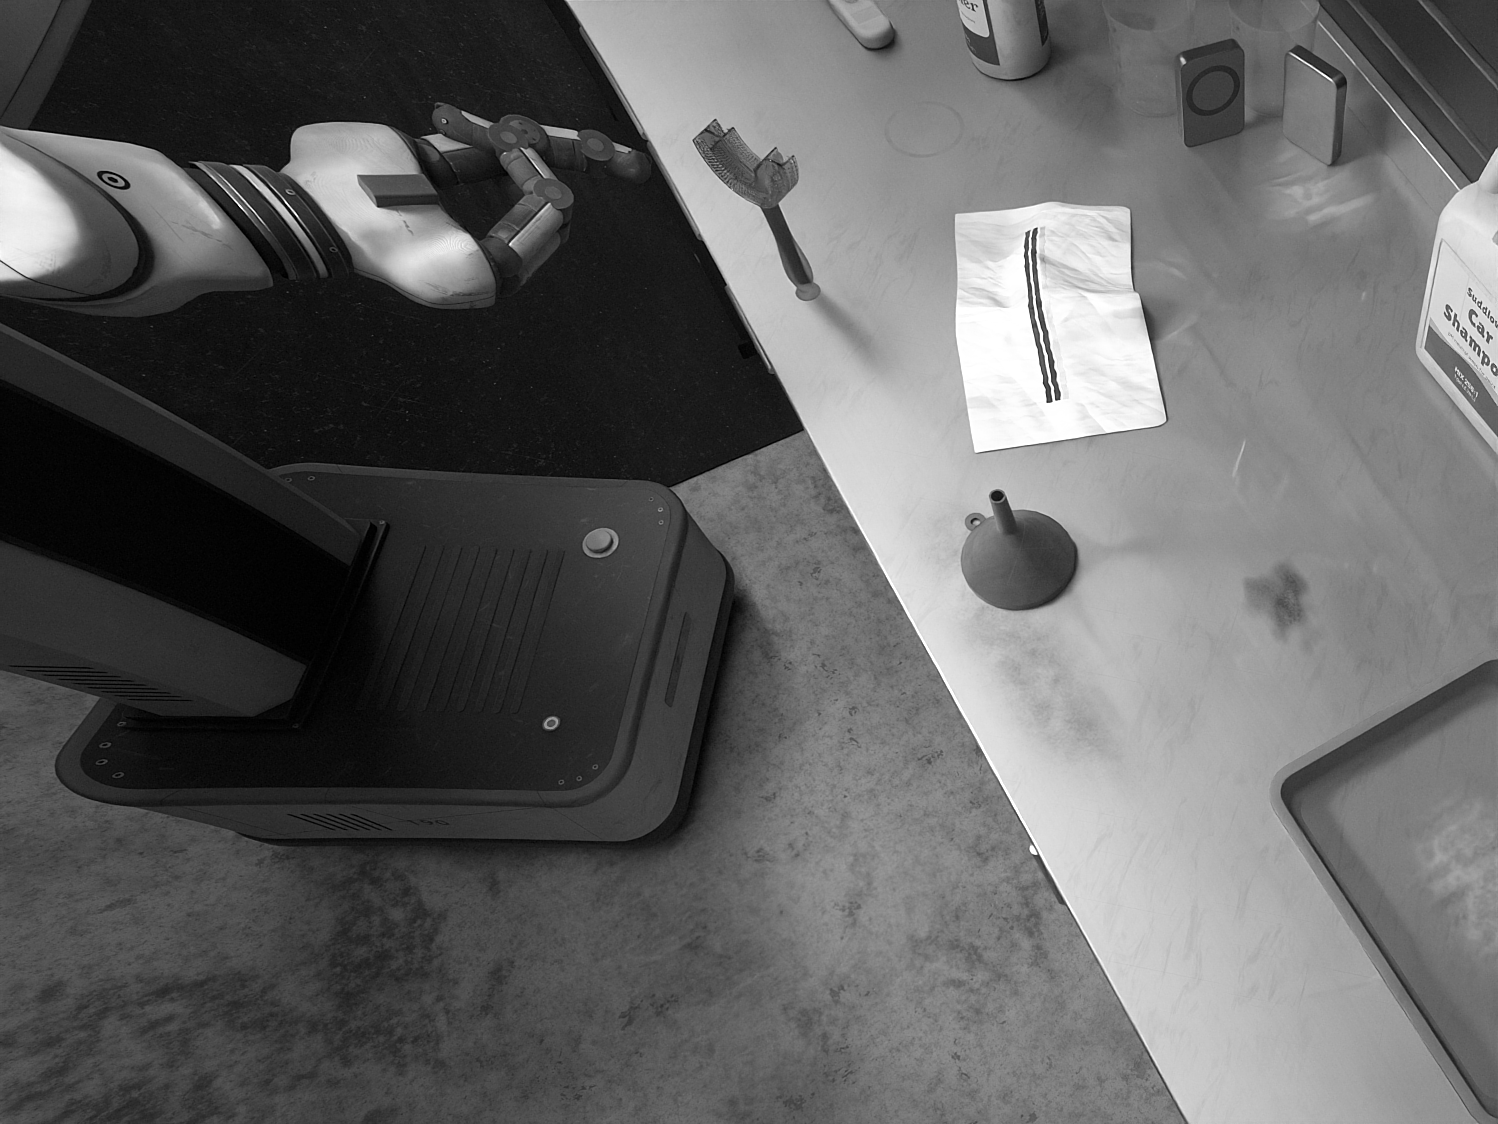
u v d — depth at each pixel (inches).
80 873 69.25
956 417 43.42
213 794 60.98
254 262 32.14
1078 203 47.76
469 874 70.13
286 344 82.76
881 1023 68.80
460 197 88.83
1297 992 36.40
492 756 62.58
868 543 41.19
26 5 42.43
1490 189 39.50
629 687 64.70
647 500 69.14
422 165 34.23
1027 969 70.66
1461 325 41.87
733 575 75.81
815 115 48.50
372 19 94.06
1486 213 39.08
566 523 68.16
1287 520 42.86
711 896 70.79
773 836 72.48
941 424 43.22
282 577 61.67
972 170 47.99
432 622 65.14
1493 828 38.80
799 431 83.55
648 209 89.96
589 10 49.58
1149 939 36.67
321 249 32.71
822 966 69.76
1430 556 42.72
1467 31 42.75
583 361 84.30
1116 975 36.18
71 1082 65.54
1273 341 45.89
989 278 45.83
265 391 81.25
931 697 76.80
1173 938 36.74
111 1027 66.45
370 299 84.75
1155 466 43.29
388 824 64.95
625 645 65.58
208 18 92.09
